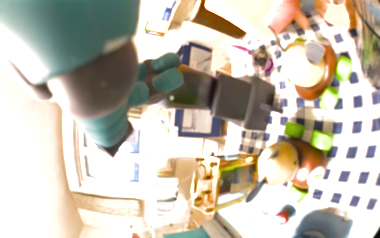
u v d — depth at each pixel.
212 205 0.144
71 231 0.801
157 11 0.868
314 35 0.083
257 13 0.103
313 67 0.059
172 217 2.032
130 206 1.603
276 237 0.090
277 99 0.165
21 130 0.451
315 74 0.061
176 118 1.322
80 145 1.506
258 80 0.149
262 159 0.102
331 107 0.067
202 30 1.140
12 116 0.324
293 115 0.134
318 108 0.095
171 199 1.664
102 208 1.418
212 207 0.143
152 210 1.442
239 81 0.149
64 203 0.983
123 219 1.669
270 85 0.159
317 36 0.079
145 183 1.816
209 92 0.149
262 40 0.187
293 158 0.080
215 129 1.504
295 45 0.068
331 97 0.064
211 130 1.484
